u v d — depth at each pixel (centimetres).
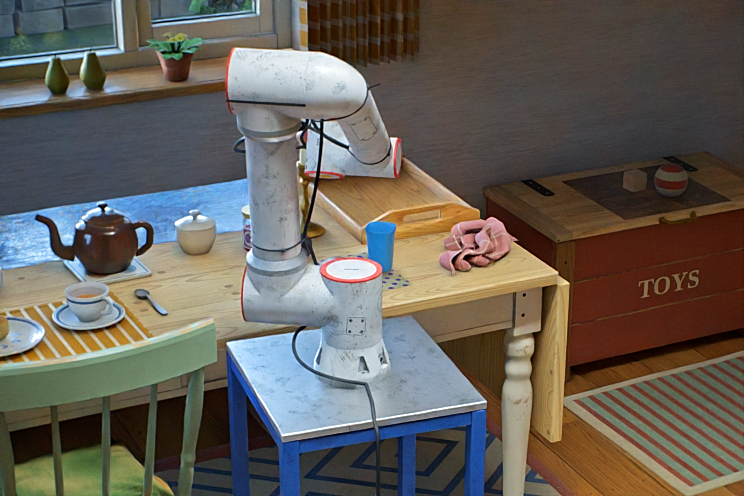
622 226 469.7
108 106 432.3
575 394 476.7
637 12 499.6
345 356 309.9
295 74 284.3
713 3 511.8
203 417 460.6
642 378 486.8
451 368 319.6
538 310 371.3
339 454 441.8
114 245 350.4
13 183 428.3
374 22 446.9
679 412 467.6
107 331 331.1
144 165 443.7
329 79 284.6
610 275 476.3
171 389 335.5
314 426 297.2
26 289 349.7
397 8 448.6
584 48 495.6
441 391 310.7
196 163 450.7
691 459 443.3
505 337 375.8
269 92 285.2
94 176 438.1
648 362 497.9
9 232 378.5
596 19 493.6
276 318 309.5
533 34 485.3
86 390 286.1
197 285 353.5
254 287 307.5
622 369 493.2
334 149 324.7
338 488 425.7
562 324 370.4
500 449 446.2
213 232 367.3
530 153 501.5
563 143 505.8
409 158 482.1
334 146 324.9
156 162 445.0
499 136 493.8
